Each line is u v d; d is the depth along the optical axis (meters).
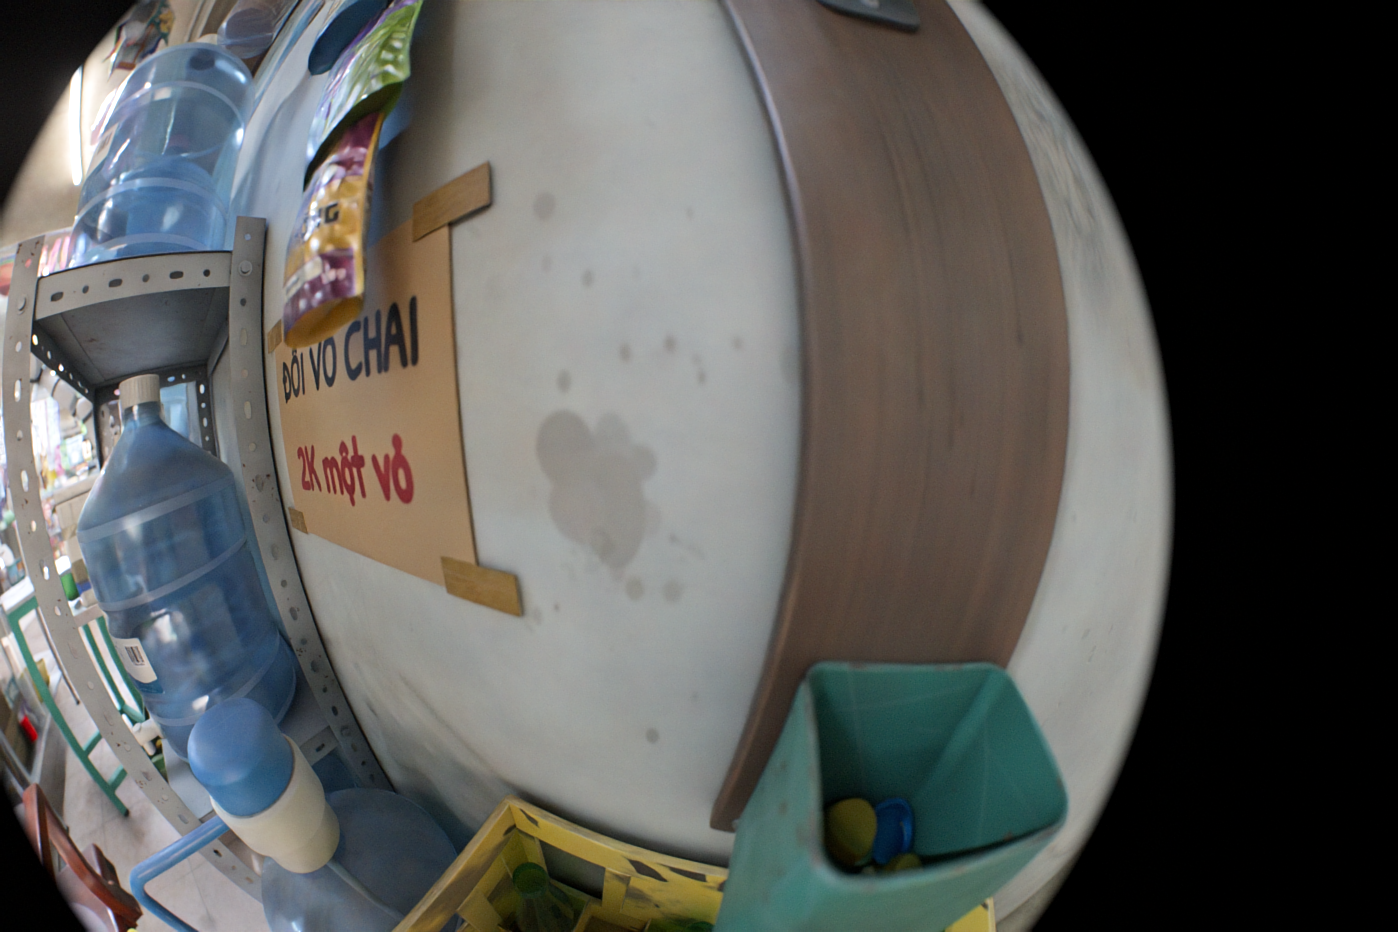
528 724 0.194
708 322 0.099
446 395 0.156
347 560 0.259
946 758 0.057
